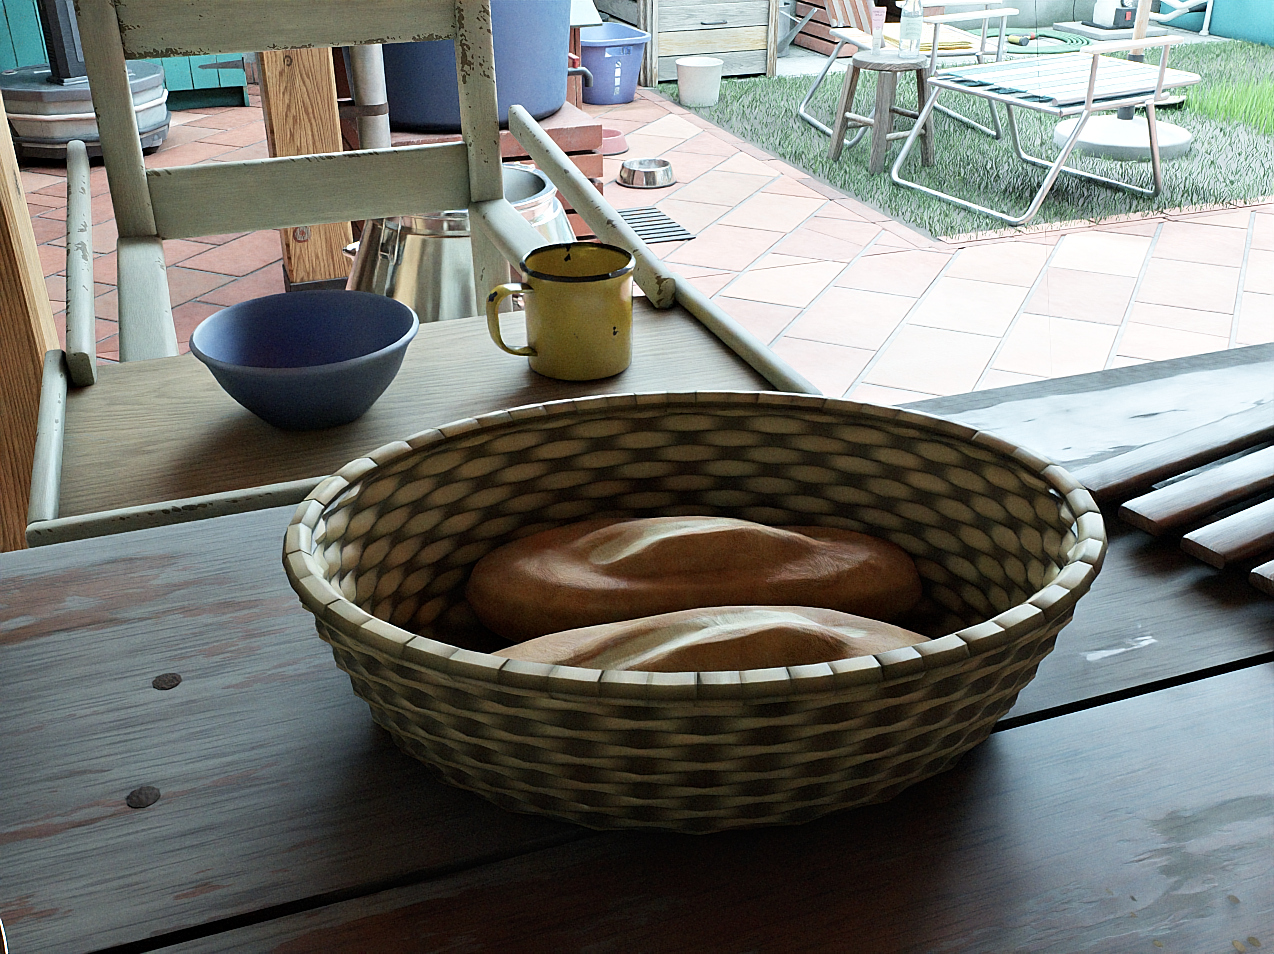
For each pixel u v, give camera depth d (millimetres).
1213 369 711
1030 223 3594
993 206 3734
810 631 408
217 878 380
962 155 4278
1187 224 3573
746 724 352
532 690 346
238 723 444
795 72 5584
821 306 3020
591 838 395
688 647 401
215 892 376
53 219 3708
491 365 780
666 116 4834
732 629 406
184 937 364
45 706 454
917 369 2685
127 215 1056
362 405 696
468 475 487
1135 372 708
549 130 3107
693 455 511
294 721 445
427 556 478
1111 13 6334
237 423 710
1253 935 359
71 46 4106
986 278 3187
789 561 459
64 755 430
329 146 2813
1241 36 6187
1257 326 2886
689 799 377
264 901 372
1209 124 4601
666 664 399
